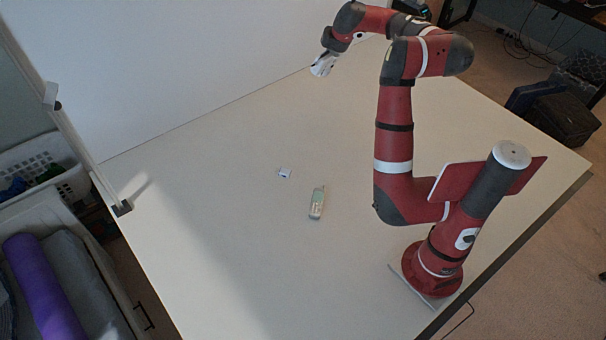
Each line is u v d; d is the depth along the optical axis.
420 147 1.688
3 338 1.385
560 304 2.208
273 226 1.418
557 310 2.185
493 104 1.882
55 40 1.178
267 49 1.761
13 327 1.444
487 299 2.212
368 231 1.418
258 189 1.520
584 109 2.875
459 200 1.051
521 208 1.504
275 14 1.660
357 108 1.832
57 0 1.114
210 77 1.655
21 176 1.927
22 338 1.477
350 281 1.296
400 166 1.004
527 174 0.946
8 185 1.908
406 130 0.974
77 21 1.183
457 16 4.146
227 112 1.787
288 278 1.296
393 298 1.265
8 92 1.739
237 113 1.785
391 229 1.426
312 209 1.441
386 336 1.189
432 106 1.858
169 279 1.280
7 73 1.689
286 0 1.649
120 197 1.476
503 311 2.172
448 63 0.945
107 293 1.678
